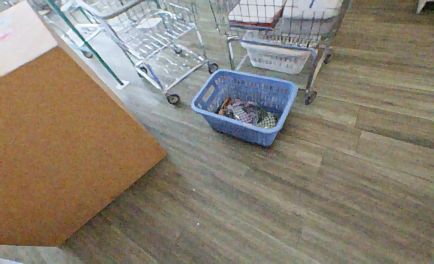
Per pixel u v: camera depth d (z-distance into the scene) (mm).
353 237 792
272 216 896
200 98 1100
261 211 917
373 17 1527
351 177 918
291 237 836
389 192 853
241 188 997
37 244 933
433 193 818
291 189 944
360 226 807
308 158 1011
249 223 900
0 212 735
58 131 712
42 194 807
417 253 727
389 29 1416
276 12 965
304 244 813
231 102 1205
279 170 1008
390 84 1157
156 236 953
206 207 980
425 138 947
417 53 1243
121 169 1022
